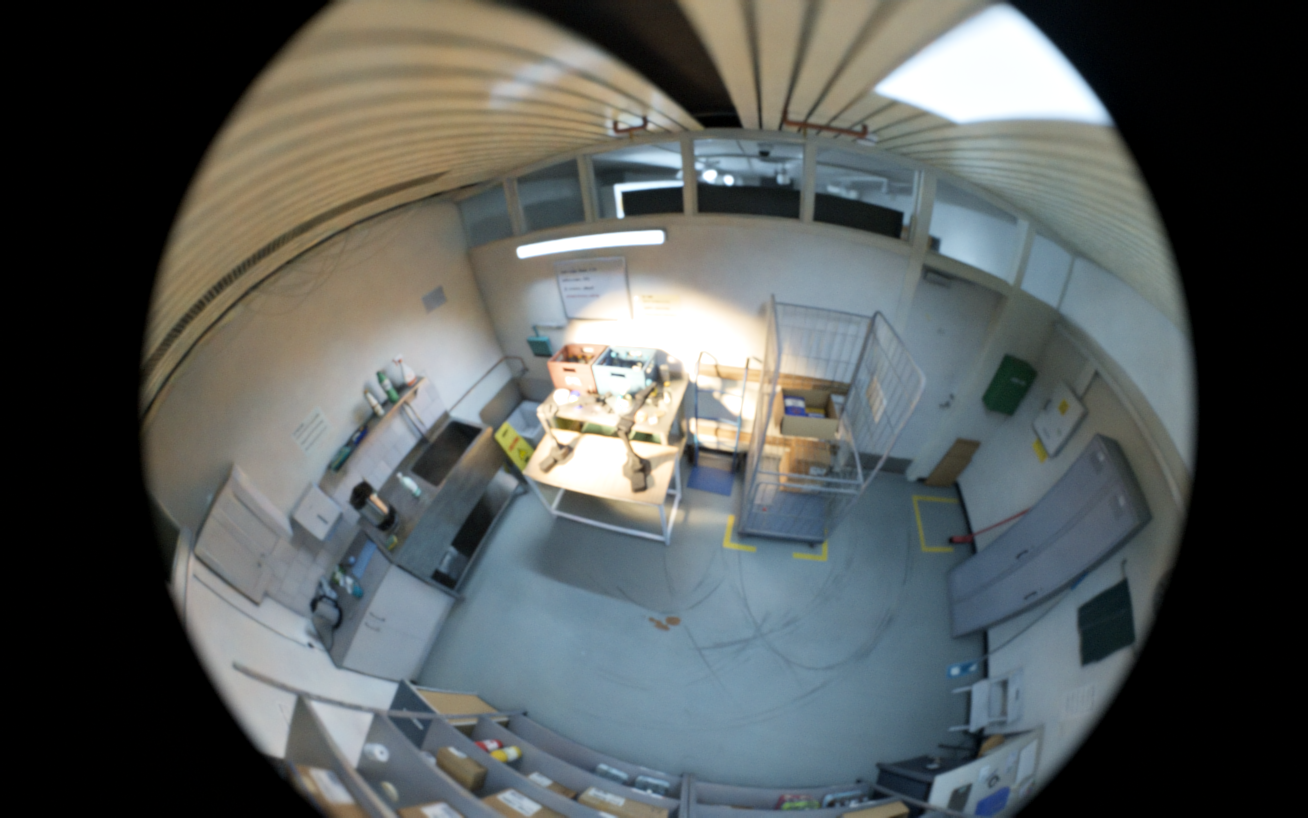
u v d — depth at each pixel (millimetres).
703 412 2637
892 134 625
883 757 708
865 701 1111
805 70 343
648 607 1897
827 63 280
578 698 1369
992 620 870
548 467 2004
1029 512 890
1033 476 1119
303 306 823
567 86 439
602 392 2308
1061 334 831
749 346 2076
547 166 1520
